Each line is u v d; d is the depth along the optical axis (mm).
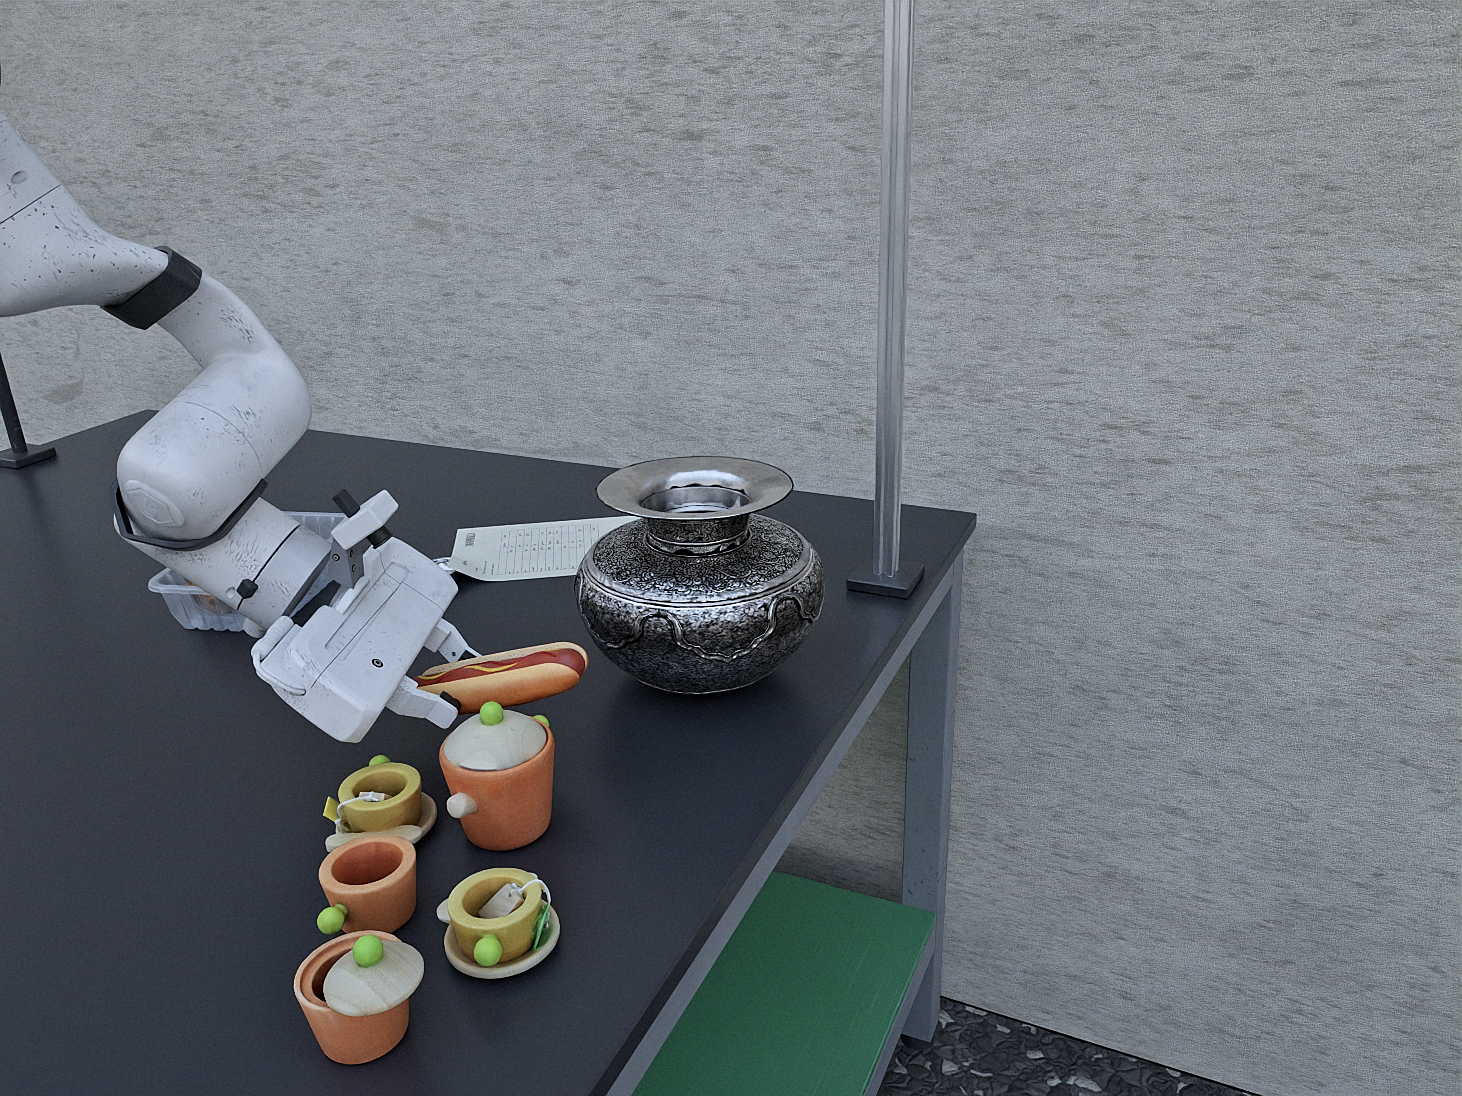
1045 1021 1554
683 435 1463
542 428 1557
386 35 1438
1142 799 1370
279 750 883
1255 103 1061
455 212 1490
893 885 1582
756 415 1407
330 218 1583
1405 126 1019
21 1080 602
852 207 1261
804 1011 1297
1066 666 1350
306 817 804
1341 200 1060
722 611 849
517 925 647
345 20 1456
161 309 742
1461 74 988
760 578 870
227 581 794
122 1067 608
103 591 1163
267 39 1519
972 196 1201
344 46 1471
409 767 791
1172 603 1267
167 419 729
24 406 2039
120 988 660
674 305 1401
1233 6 1041
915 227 1239
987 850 1493
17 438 1547
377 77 1467
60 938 700
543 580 1152
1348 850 1283
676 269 1382
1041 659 1361
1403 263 1057
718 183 1319
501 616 1081
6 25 1717
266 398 767
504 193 1448
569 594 1120
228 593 802
